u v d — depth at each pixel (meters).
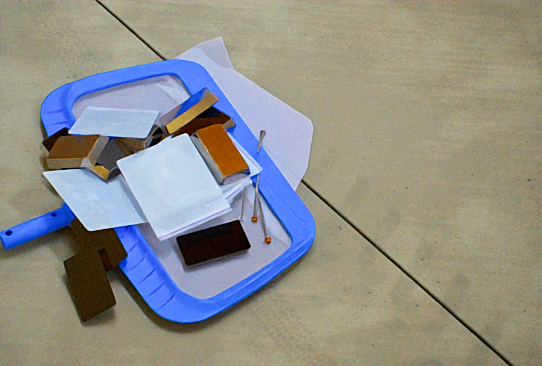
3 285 1.378
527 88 1.611
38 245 1.417
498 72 1.631
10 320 1.346
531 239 1.440
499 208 1.471
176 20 1.686
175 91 1.593
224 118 1.505
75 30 1.668
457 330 1.351
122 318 1.352
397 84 1.611
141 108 1.571
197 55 1.640
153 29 1.673
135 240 1.399
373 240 1.434
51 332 1.337
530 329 1.354
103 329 1.341
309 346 1.332
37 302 1.363
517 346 1.338
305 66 1.630
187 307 1.339
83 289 1.352
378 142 1.540
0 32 1.662
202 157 1.459
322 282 1.391
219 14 1.697
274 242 1.428
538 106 1.589
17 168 1.497
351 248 1.425
